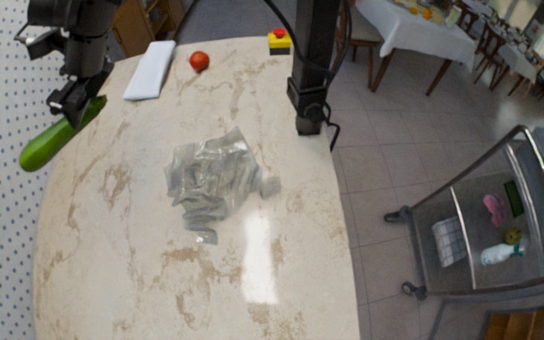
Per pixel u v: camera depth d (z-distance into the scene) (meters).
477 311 0.834
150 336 0.299
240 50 0.686
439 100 1.714
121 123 0.541
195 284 0.358
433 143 1.463
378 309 0.951
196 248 0.391
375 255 1.098
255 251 0.391
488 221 0.636
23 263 0.286
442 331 0.824
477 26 1.752
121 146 0.503
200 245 0.394
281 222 0.417
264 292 0.355
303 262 0.381
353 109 1.597
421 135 1.497
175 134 0.517
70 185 0.446
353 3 1.021
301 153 0.490
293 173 0.467
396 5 1.127
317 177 0.462
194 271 0.370
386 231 1.161
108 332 0.288
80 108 0.196
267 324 0.327
